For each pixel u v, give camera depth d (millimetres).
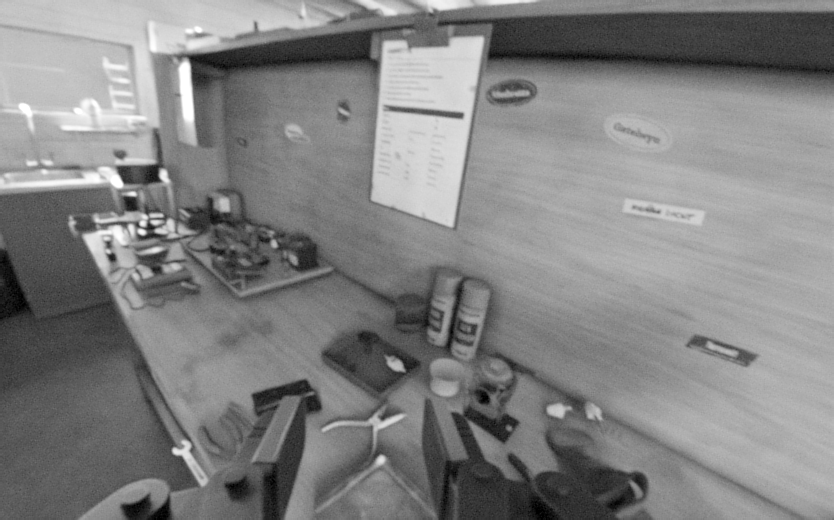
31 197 1746
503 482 79
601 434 671
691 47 429
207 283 1014
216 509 63
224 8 2585
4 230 1699
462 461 88
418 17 537
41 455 1241
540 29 478
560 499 74
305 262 1122
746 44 379
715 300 548
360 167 1014
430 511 486
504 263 793
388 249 1027
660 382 636
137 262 1072
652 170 560
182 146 1424
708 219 527
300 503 472
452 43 496
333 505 475
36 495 1107
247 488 69
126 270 1013
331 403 659
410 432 622
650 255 596
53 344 1815
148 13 2230
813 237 449
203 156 1508
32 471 1178
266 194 1423
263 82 1237
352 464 544
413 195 621
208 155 1523
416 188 613
